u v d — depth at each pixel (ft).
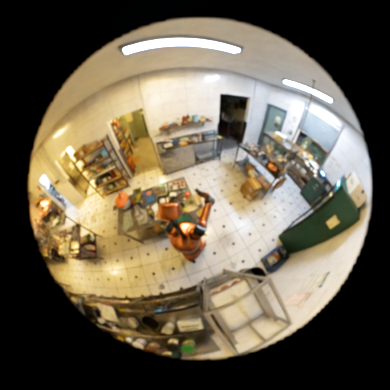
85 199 9.136
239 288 2.367
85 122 4.483
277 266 5.078
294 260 4.036
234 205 8.669
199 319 1.626
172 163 9.958
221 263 5.956
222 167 11.589
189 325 1.417
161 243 6.844
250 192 8.169
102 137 6.388
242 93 8.223
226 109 17.087
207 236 7.186
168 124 8.263
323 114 3.915
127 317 1.527
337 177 4.842
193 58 3.118
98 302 1.599
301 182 9.128
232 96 14.733
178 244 3.504
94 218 7.669
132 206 5.473
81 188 8.683
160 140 9.490
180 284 5.087
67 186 6.535
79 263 4.320
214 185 10.038
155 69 4.203
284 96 7.072
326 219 2.724
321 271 1.396
